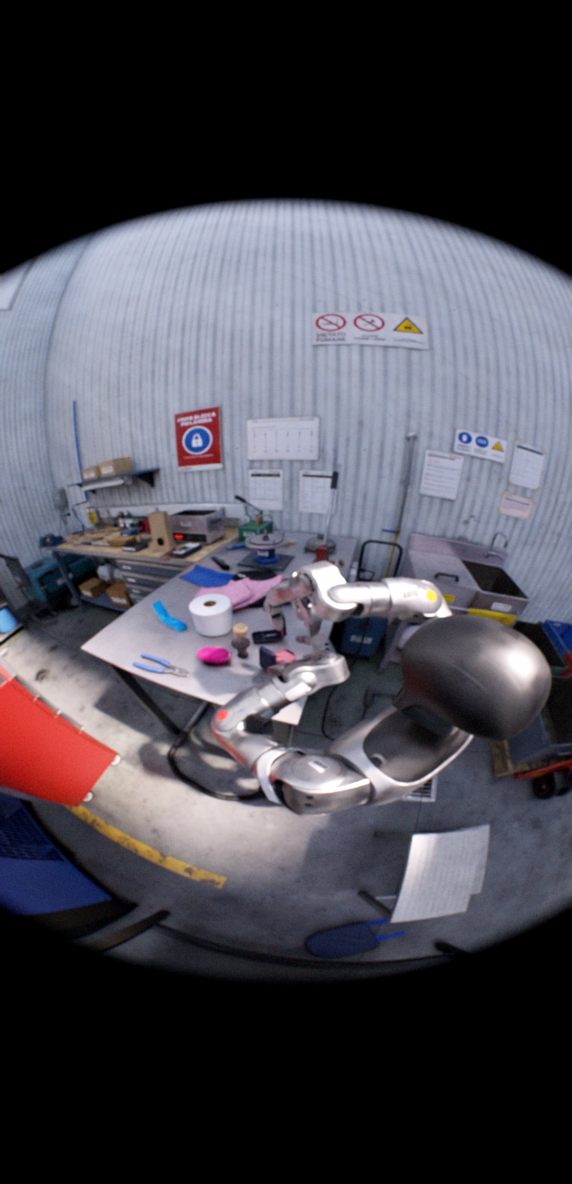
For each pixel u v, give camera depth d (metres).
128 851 0.485
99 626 1.995
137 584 1.554
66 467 1.812
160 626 0.792
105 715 1.222
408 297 0.428
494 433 0.889
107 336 0.832
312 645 0.484
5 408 0.966
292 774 0.218
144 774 0.925
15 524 1.711
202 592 0.975
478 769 0.884
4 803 0.348
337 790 0.196
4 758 0.365
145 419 1.368
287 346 0.872
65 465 1.799
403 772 0.205
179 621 0.800
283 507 1.572
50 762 0.541
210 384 1.124
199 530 1.395
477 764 0.915
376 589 0.343
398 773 0.206
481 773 0.856
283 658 0.663
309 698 1.452
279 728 0.614
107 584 2.310
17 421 1.188
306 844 0.643
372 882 0.404
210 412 1.256
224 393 1.156
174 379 1.123
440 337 0.598
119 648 0.687
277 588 0.425
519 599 0.982
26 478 1.638
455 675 0.149
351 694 1.471
